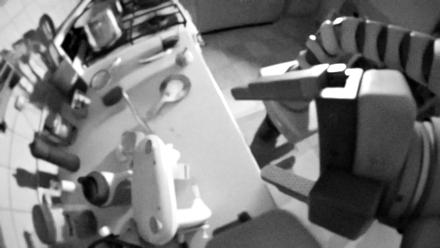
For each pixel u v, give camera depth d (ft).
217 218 0.939
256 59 5.789
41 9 0.649
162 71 1.487
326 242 2.937
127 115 1.251
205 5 4.818
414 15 1.988
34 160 0.645
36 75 0.810
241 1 4.975
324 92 0.195
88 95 1.335
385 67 4.566
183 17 1.962
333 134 0.196
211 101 1.347
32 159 0.621
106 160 1.053
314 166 4.024
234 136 1.216
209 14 5.252
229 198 1.007
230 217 0.945
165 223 0.514
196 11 4.944
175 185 1.027
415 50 0.308
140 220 0.601
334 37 0.988
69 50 1.261
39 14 0.644
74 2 1.484
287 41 6.566
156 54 1.607
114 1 1.391
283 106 1.983
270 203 0.995
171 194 0.603
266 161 3.643
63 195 0.825
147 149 0.715
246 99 0.398
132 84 1.407
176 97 1.322
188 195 1.002
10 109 0.408
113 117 1.234
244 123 4.068
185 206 0.964
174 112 1.285
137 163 0.782
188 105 1.321
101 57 1.746
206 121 1.262
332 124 0.191
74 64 1.396
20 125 0.535
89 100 1.292
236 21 6.044
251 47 6.119
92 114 1.234
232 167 1.109
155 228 0.494
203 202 0.986
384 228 2.088
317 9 7.637
